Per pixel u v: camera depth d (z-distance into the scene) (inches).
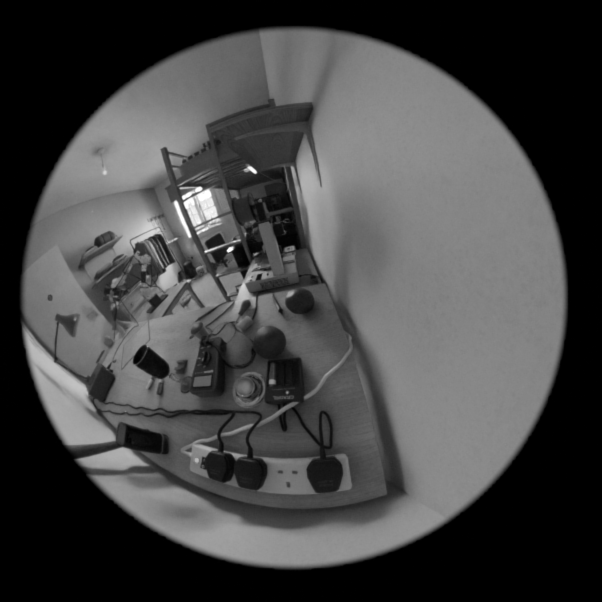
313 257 40.82
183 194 80.79
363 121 3.17
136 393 9.48
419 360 4.66
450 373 2.79
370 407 10.78
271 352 10.50
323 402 8.69
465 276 2.26
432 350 3.87
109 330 35.83
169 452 5.13
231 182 60.21
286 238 47.85
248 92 19.20
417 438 3.54
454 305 2.81
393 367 7.01
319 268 33.44
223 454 5.01
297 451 6.17
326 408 8.30
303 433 7.15
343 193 9.17
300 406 8.77
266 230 21.98
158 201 78.20
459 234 2.13
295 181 36.77
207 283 100.62
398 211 4.47
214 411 8.61
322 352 12.02
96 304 32.95
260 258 39.43
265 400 8.67
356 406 7.87
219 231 107.98
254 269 33.28
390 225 5.36
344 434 6.55
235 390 10.36
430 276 3.76
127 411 7.17
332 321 14.47
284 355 12.53
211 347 12.89
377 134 3.08
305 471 4.44
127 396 8.85
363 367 12.78
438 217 2.67
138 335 18.99
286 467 4.75
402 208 4.16
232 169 40.20
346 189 8.42
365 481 3.55
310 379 10.33
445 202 2.19
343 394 8.82
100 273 32.04
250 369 11.89
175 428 7.16
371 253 8.04
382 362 8.54
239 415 8.60
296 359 11.14
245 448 6.48
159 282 86.18
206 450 5.44
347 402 8.28
